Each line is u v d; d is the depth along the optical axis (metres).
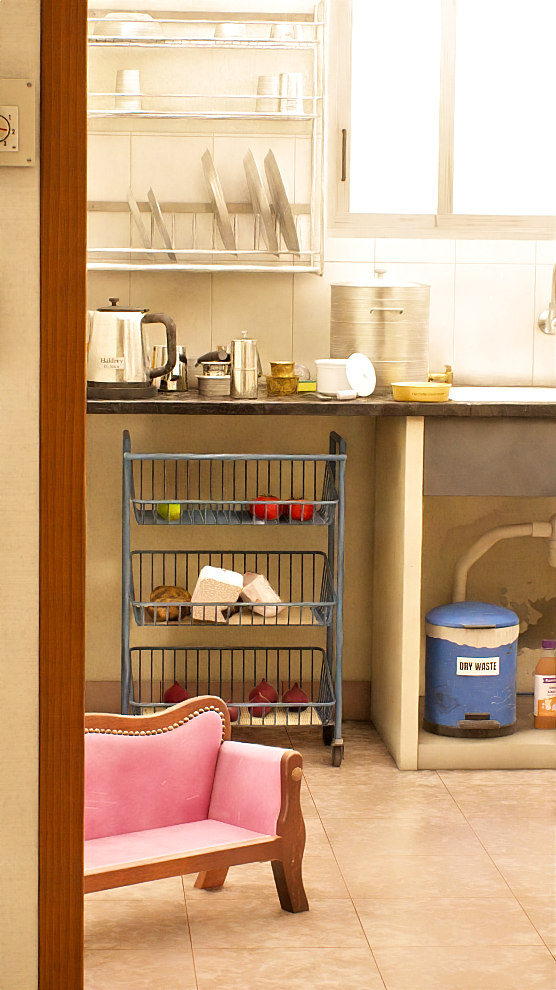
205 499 6.049
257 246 5.983
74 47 3.100
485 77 6.042
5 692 3.186
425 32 6.053
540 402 5.502
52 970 3.226
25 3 3.094
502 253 6.031
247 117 5.810
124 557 5.494
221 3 5.922
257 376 5.503
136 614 5.587
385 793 5.329
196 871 4.233
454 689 5.620
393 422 5.698
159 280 5.974
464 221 6.066
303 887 4.391
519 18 6.033
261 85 5.847
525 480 5.506
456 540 6.107
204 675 6.096
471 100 6.046
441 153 6.044
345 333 5.743
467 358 6.052
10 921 3.219
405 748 5.550
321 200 5.715
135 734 4.384
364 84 6.055
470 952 4.162
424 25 6.051
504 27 6.033
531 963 4.104
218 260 5.980
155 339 5.989
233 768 4.459
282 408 5.416
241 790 4.430
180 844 4.277
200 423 6.027
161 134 5.937
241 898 4.479
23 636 3.180
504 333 6.053
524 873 4.679
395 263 6.013
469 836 4.960
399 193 6.091
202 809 4.471
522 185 6.078
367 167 6.078
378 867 4.709
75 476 3.158
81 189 3.119
